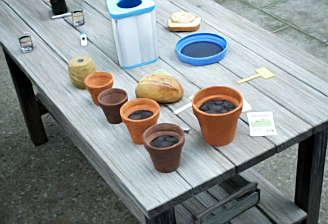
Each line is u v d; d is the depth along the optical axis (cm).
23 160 277.9
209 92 155.8
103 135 162.7
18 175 269.2
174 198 140.5
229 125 148.9
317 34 352.8
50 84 187.4
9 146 287.9
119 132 163.2
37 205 251.8
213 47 197.0
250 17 378.7
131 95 178.1
